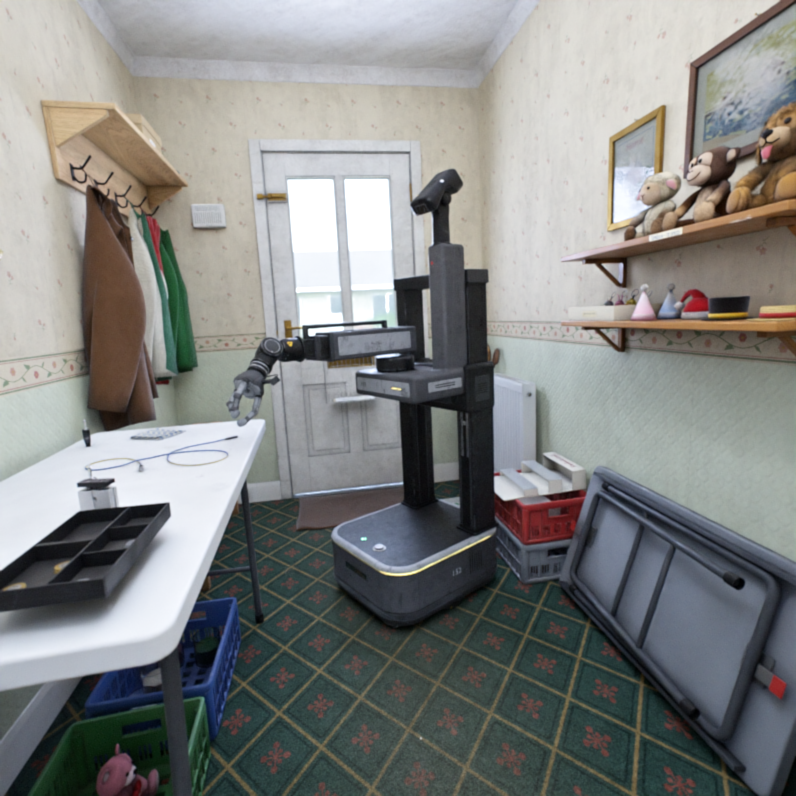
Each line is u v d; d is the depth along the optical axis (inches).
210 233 104.28
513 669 57.00
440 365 65.17
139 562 28.29
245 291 107.34
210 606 62.81
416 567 62.86
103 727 45.17
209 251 104.79
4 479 48.49
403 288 76.12
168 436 59.96
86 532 29.54
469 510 71.14
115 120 66.43
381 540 70.60
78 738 44.33
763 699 42.34
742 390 47.45
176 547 29.97
